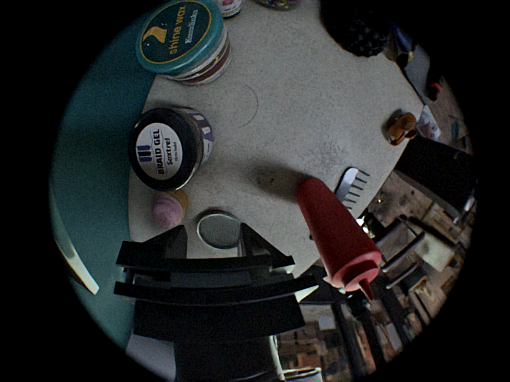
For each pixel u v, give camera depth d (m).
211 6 0.061
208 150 0.184
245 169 0.230
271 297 0.058
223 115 0.193
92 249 0.139
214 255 0.314
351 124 0.204
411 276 2.228
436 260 0.535
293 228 0.287
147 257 0.061
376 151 0.224
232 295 0.057
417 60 0.117
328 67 0.163
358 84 0.173
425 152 0.655
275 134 0.209
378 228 1.068
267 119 0.199
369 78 0.166
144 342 0.330
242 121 0.199
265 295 0.059
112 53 0.061
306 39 0.143
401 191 1.242
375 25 0.099
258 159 0.225
